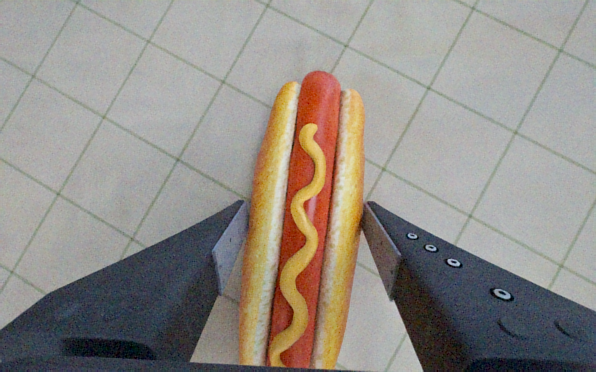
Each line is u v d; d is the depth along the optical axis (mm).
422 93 148
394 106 148
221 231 90
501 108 145
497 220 142
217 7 156
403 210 144
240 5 156
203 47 155
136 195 152
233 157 151
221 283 84
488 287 59
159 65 156
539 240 140
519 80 145
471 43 148
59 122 157
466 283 60
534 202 141
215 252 79
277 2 155
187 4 157
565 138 142
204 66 155
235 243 101
